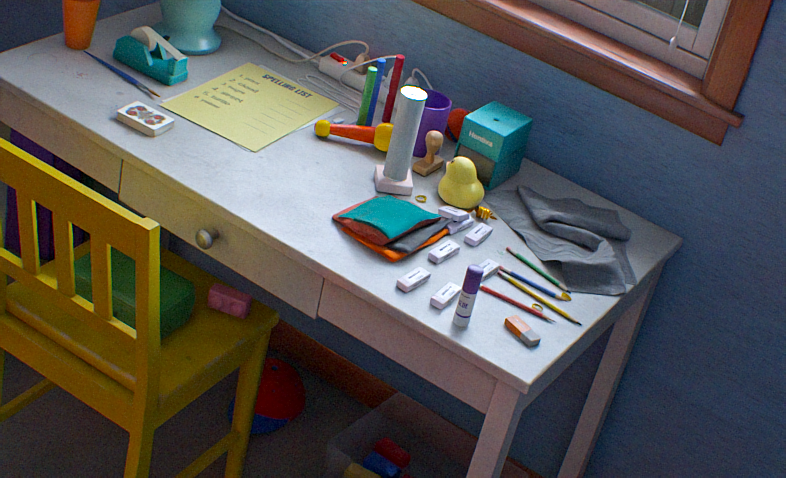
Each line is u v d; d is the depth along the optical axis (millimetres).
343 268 1950
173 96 2291
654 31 2244
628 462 2521
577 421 2555
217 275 2982
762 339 2261
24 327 2170
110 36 2446
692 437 2416
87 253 2230
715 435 2386
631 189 2304
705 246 2261
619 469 2539
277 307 2909
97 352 2117
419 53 2453
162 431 2630
